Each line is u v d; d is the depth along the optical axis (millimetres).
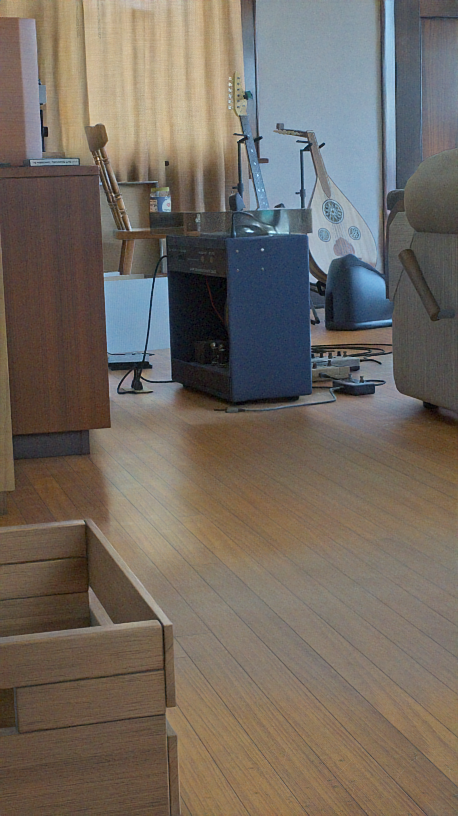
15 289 2955
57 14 5990
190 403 3761
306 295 3699
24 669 1016
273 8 6312
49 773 1032
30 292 2964
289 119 6404
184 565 2139
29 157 3045
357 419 3418
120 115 6075
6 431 2490
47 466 2954
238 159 5702
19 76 3010
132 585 1151
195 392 3963
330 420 3416
